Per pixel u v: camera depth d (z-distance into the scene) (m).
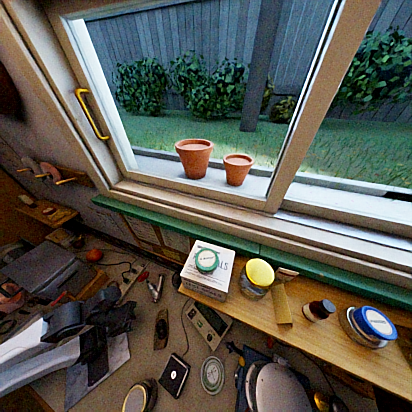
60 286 0.577
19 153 0.590
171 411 0.475
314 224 0.343
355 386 0.484
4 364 0.311
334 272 0.313
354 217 0.327
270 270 0.295
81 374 0.529
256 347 0.597
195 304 0.669
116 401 0.489
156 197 0.434
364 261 0.291
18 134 0.491
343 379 0.496
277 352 0.586
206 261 0.293
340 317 0.302
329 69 0.185
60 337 0.354
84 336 0.504
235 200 0.388
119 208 0.476
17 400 0.979
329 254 0.304
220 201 0.411
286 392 0.392
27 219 0.940
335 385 0.521
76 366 0.544
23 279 0.534
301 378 0.515
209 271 0.283
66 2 0.243
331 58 0.179
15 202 0.873
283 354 0.582
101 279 0.760
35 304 0.703
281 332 0.287
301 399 0.384
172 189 0.459
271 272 0.291
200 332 0.605
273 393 0.391
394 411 0.662
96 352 0.536
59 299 0.570
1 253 0.764
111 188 0.500
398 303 0.277
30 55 0.271
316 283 0.362
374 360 0.258
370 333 0.258
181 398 0.495
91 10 0.240
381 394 0.724
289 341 0.277
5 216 0.850
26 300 0.721
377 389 0.746
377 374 0.246
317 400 0.401
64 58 0.304
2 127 0.501
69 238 0.964
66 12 0.252
